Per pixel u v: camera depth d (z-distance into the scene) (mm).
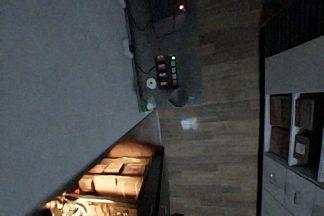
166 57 603
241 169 1536
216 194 1671
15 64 140
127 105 508
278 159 1181
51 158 169
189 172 1699
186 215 1838
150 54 673
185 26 612
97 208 985
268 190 1308
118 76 447
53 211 1126
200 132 1566
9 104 130
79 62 249
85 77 263
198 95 657
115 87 411
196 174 1681
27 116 146
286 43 962
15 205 124
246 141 1464
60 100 195
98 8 352
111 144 341
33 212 137
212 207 1719
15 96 137
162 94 698
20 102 141
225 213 1694
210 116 1504
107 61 373
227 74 1383
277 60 1052
